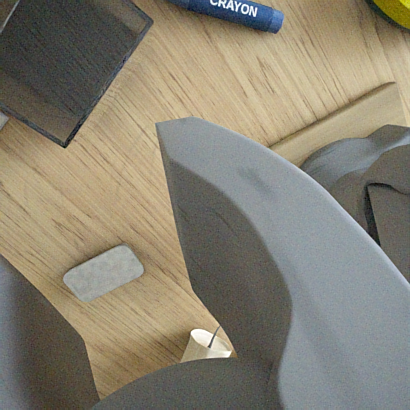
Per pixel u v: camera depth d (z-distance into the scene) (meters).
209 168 0.066
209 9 0.203
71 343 0.099
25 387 0.058
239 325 0.090
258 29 0.217
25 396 0.055
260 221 0.052
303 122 0.255
